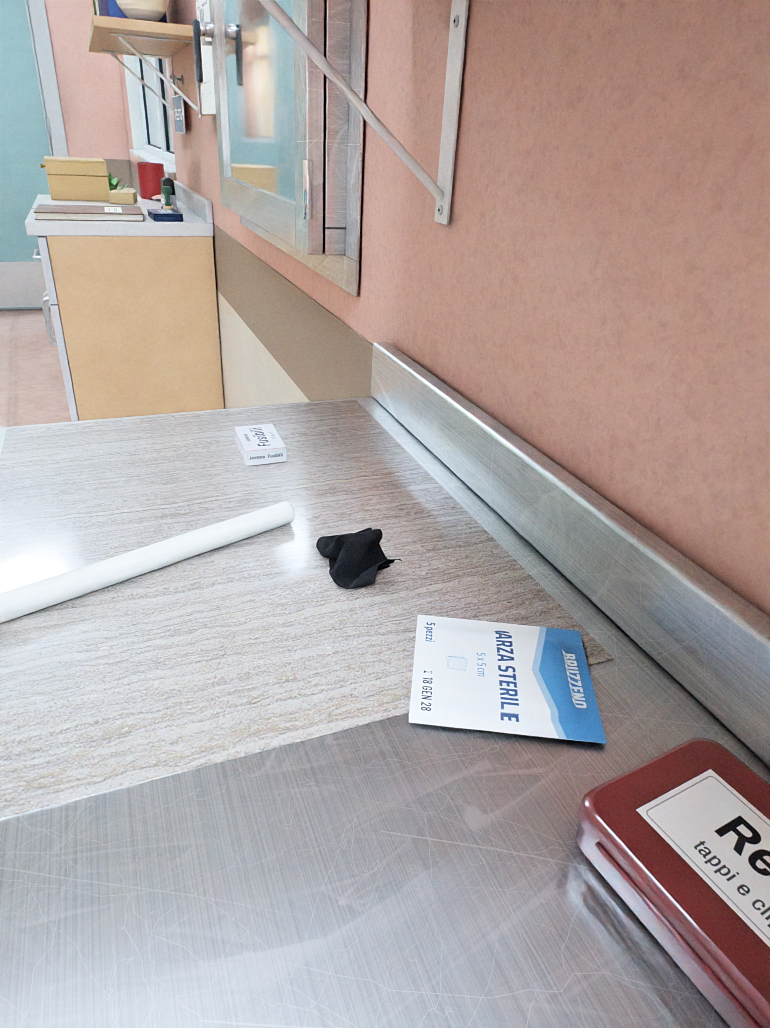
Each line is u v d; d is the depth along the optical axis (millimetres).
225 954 235
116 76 4012
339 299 871
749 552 339
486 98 499
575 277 434
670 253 360
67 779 292
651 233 370
